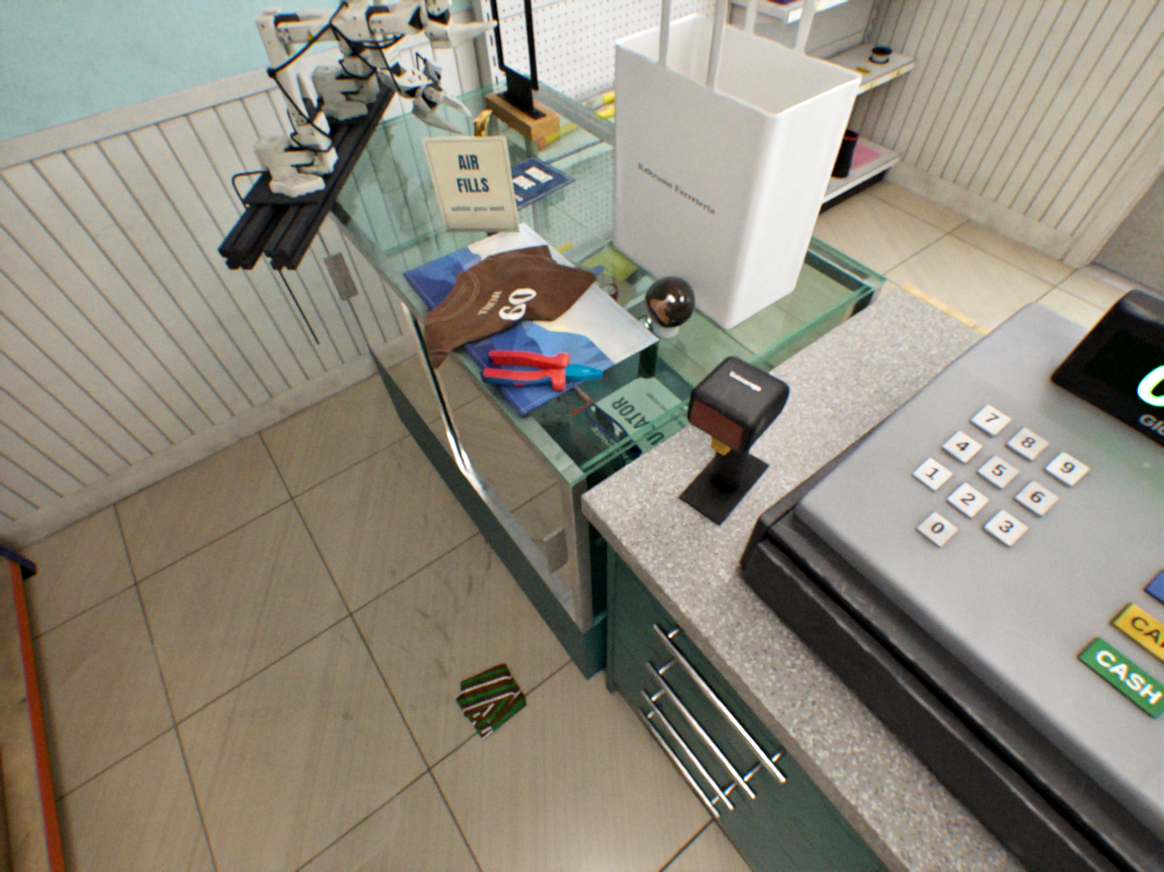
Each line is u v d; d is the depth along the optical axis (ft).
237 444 6.399
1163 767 1.231
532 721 4.587
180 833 4.224
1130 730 1.272
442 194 3.105
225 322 5.521
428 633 5.044
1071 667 1.348
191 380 5.678
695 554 2.041
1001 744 1.357
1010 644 1.398
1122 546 1.431
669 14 2.094
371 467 6.140
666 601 2.000
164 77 4.153
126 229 4.589
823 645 1.706
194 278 5.114
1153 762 1.239
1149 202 6.935
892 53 8.055
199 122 4.438
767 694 1.755
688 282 2.767
